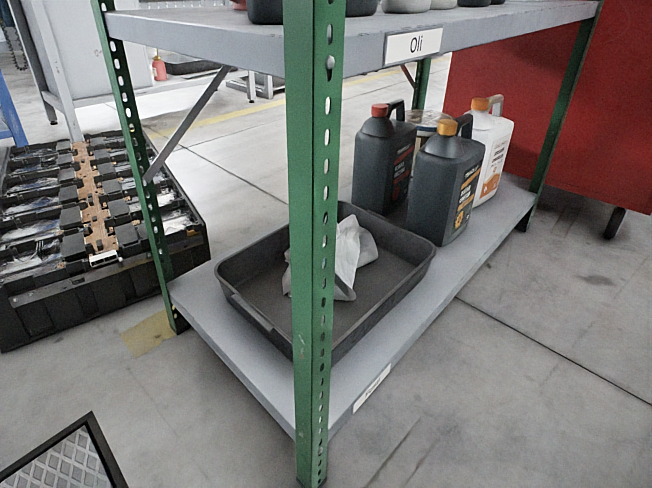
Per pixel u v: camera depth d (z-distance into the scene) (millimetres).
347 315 757
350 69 324
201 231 990
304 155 329
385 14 516
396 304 778
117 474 630
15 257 894
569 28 1075
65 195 1127
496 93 1274
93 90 1892
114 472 632
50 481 621
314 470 568
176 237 959
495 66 1249
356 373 648
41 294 822
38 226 1009
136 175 694
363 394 622
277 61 320
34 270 850
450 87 1382
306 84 298
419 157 896
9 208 1087
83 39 1789
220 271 785
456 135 880
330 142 331
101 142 1508
